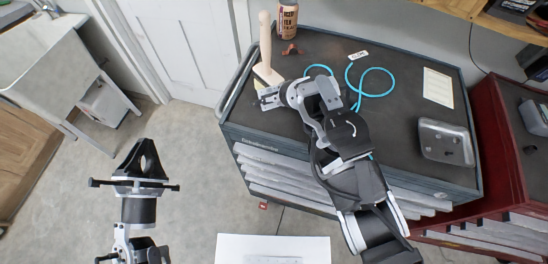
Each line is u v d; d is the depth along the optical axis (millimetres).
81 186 1350
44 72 826
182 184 1379
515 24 352
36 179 1352
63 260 1095
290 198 896
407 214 621
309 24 730
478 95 633
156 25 1069
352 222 274
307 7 676
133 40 1169
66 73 949
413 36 634
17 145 1142
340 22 686
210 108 1674
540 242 539
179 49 1174
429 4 381
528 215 425
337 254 1177
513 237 551
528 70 484
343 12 652
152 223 317
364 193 260
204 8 886
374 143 497
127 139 1541
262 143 534
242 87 576
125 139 1541
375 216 263
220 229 1247
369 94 569
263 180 781
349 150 270
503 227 504
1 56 924
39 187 1327
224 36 1000
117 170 304
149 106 1690
